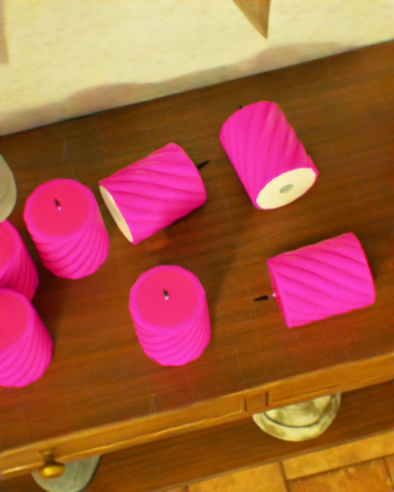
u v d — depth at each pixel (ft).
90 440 3.923
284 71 4.133
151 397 3.645
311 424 4.667
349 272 3.538
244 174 3.787
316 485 5.034
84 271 3.798
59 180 3.669
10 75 3.804
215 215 3.905
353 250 3.551
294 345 3.689
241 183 3.951
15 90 3.888
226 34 3.896
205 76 4.097
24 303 3.493
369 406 4.860
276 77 4.125
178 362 3.668
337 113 4.045
